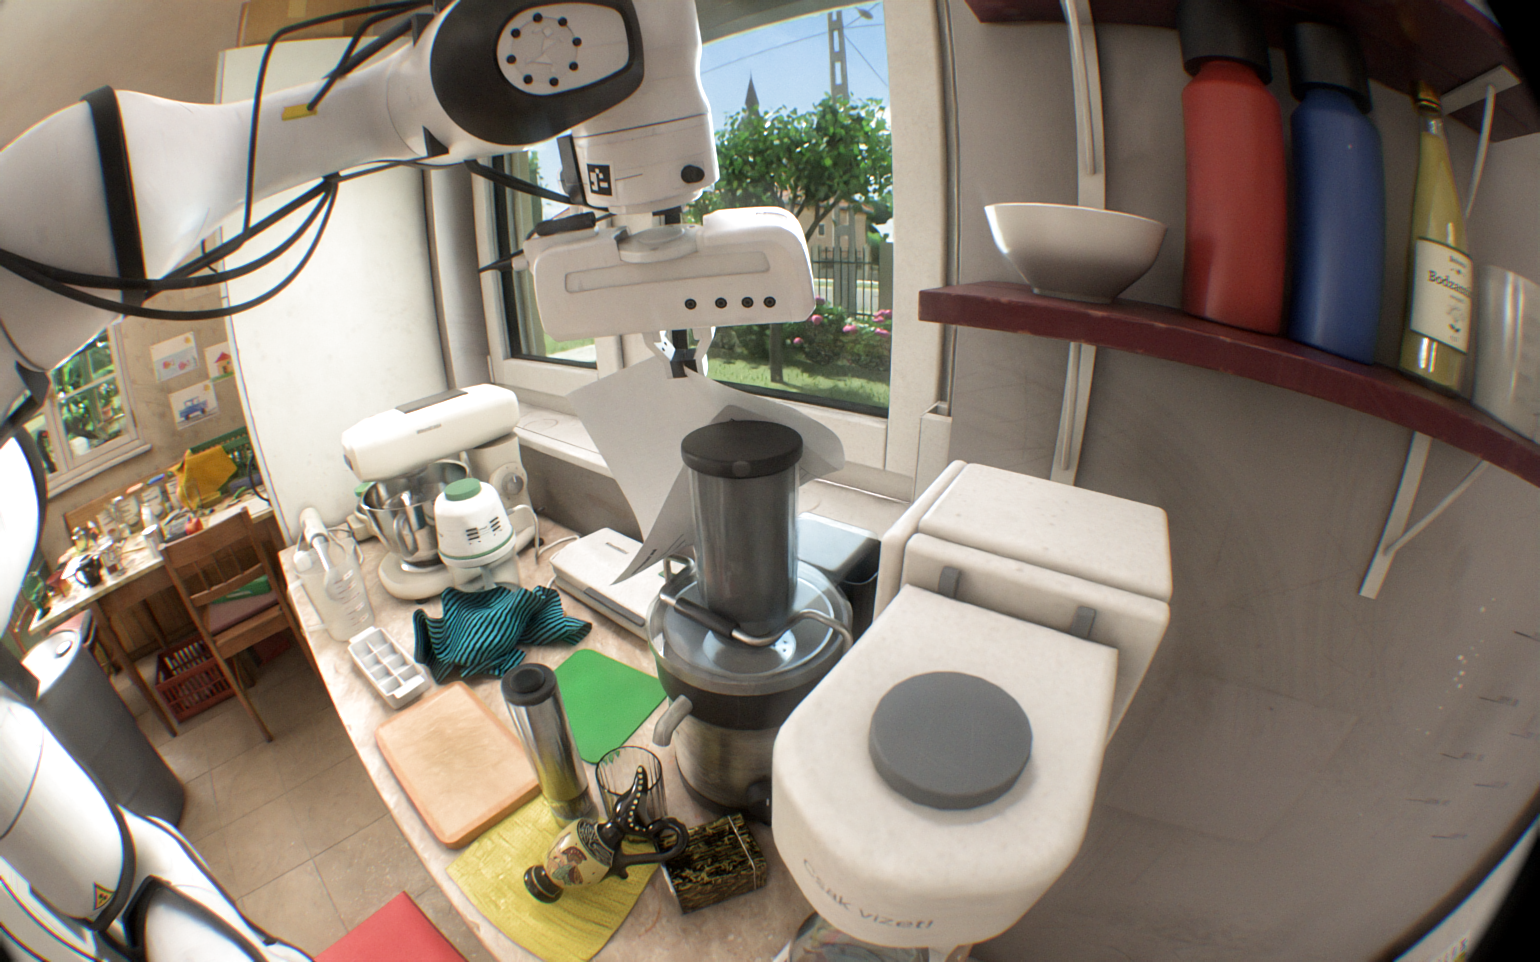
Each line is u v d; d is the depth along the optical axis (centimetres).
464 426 89.8
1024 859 10.2
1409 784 19.4
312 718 153.2
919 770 12.6
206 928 12.8
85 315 9.0
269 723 145.1
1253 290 23.7
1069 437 41.9
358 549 102.5
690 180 28.4
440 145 21.9
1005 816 11.5
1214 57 19.3
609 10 19.2
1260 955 34.1
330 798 122.6
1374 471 25.2
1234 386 34.2
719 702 41.3
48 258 6.1
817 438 47.1
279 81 71.4
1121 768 51.0
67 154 5.2
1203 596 40.7
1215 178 23.1
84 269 7.9
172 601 172.6
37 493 10.9
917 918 10.8
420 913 44.9
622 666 73.2
